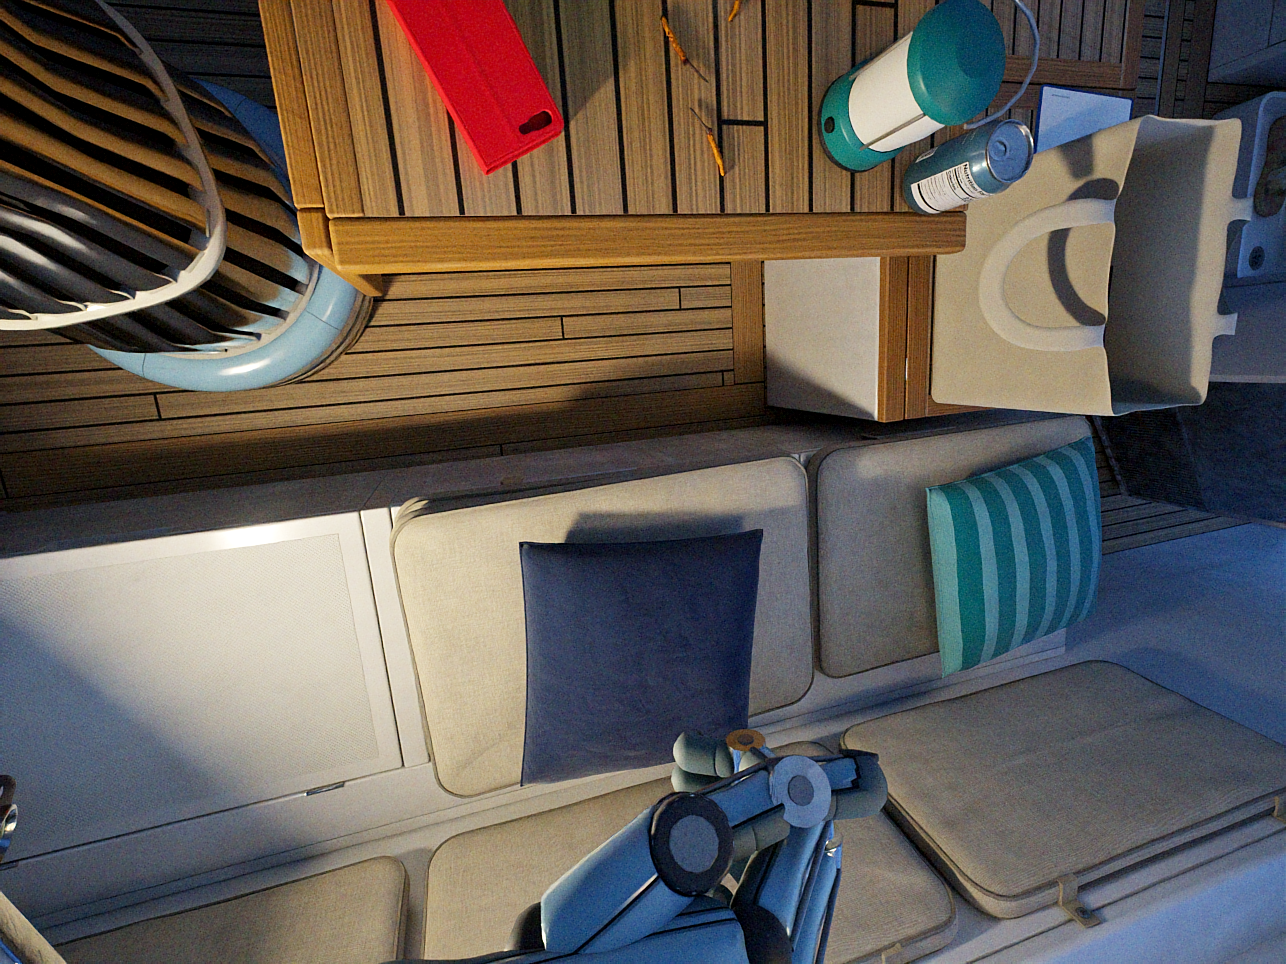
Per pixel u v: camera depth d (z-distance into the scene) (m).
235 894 0.887
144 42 0.560
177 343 0.752
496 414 1.288
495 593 0.820
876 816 0.869
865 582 1.087
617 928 0.141
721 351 1.410
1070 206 0.718
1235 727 1.001
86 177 0.456
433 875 0.826
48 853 0.839
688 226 0.589
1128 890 0.792
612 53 0.540
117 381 1.085
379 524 0.881
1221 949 0.828
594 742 0.783
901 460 1.061
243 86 1.059
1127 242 0.874
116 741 0.833
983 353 0.960
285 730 0.896
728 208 0.597
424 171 0.515
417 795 0.975
